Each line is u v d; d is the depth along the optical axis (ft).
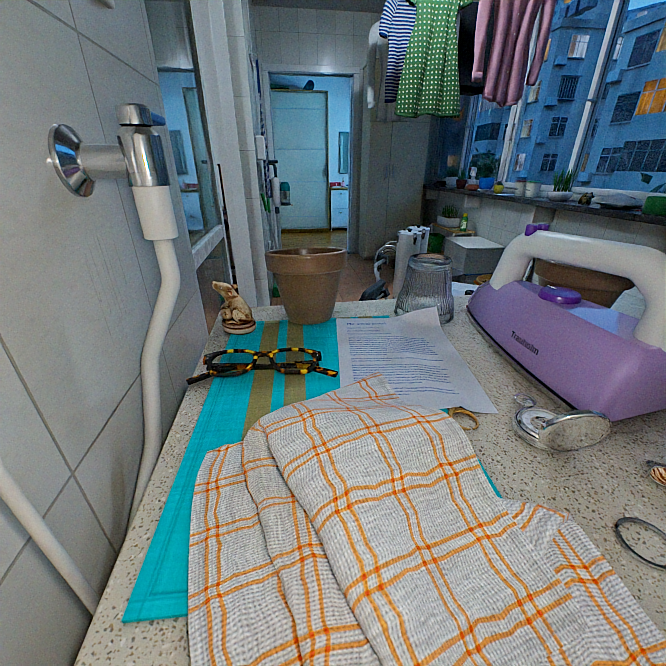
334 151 20.069
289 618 0.502
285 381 1.135
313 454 0.639
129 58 1.209
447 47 7.015
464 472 0.646
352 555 0.500
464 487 0.630
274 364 1.131
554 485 0.772
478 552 0.557
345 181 20.940
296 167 18.472
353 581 0.483
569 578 0.534
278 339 1.411
